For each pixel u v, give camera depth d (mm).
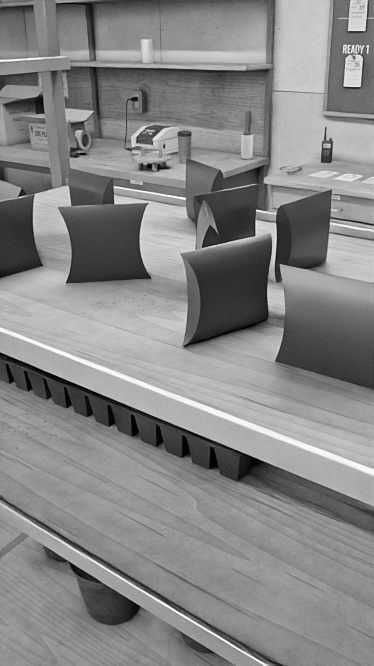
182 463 845
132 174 3266
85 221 726
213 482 808
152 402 518
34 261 805
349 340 517
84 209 724
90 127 4336
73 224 725
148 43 3574
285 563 684
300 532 725
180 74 3751
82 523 744
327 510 758
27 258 794
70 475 825
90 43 4032
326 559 688
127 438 898
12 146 4075
